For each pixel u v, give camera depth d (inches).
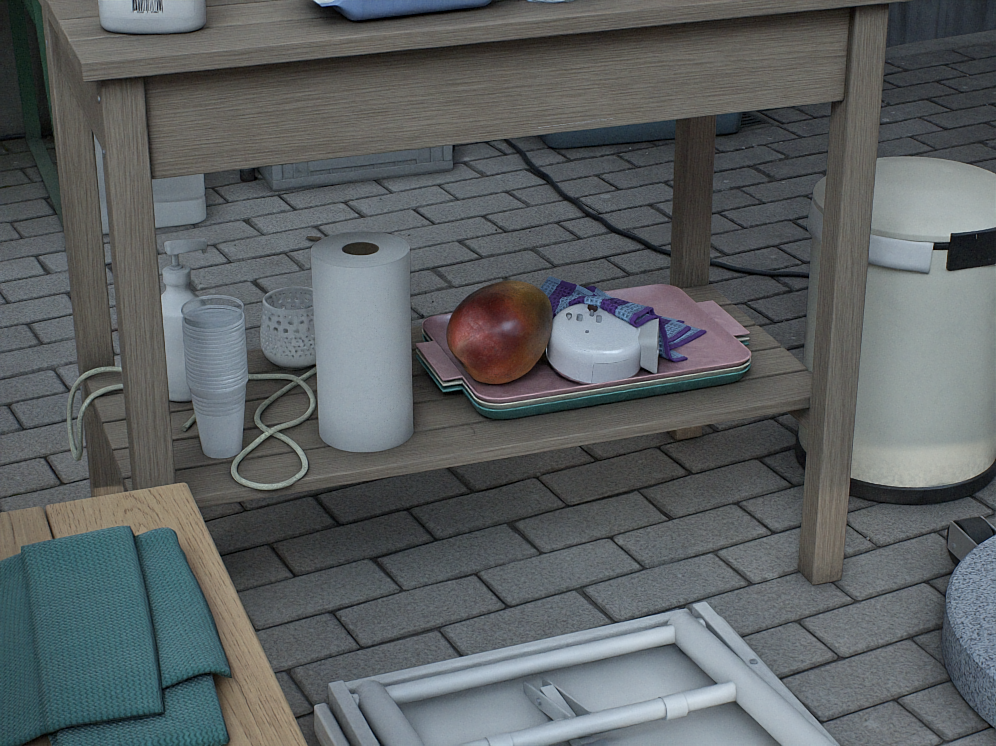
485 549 100.48
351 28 78.20
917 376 101.37
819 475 94.65
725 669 85.35
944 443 103.16
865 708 87.98
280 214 144.12
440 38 78.39
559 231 140.88
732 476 107.48
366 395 88.46
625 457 109.52
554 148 157.40
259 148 78.90
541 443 90.78
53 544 61.76
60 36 79.30
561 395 92.54
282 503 104.87
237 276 133.45
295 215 143.93
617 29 80.83
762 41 84.50
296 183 148.66
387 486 106.59
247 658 58.24
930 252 98.20
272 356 96.85
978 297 100.07
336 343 87.66
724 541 101.18
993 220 98.95
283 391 94.96
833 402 92.98
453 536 102.00
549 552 100.44
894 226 98.54
